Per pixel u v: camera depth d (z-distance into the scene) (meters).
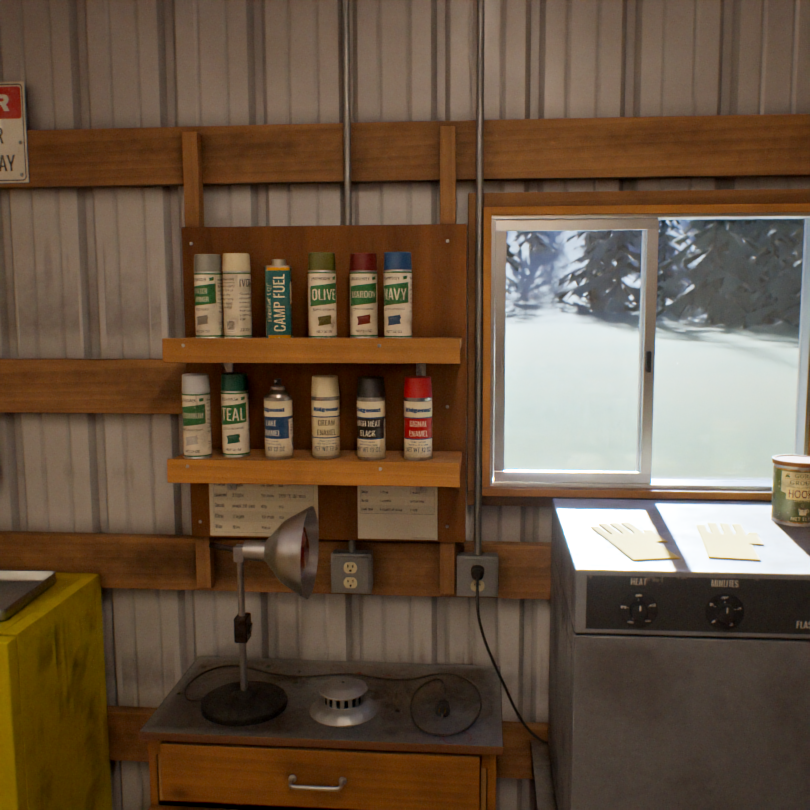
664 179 2.108
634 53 2.097
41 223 2.255
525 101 2.116
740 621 1.550
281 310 1.985
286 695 2.050
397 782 1.867
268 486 2.192
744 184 2.093
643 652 1.573
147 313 2.262
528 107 2.128
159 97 2.190
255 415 2.175
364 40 2.130
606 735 1.597
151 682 2.380
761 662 1.556
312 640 2.325
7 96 2.182
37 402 2.273
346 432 2.160
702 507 2.017
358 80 2.143
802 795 1.579
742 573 1.542
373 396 2.004
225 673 2.207
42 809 2.009
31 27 2.197
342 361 1.955
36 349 2.298
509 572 2.217
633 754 1.597
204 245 2.135
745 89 2.067
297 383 2.156
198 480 2.018
